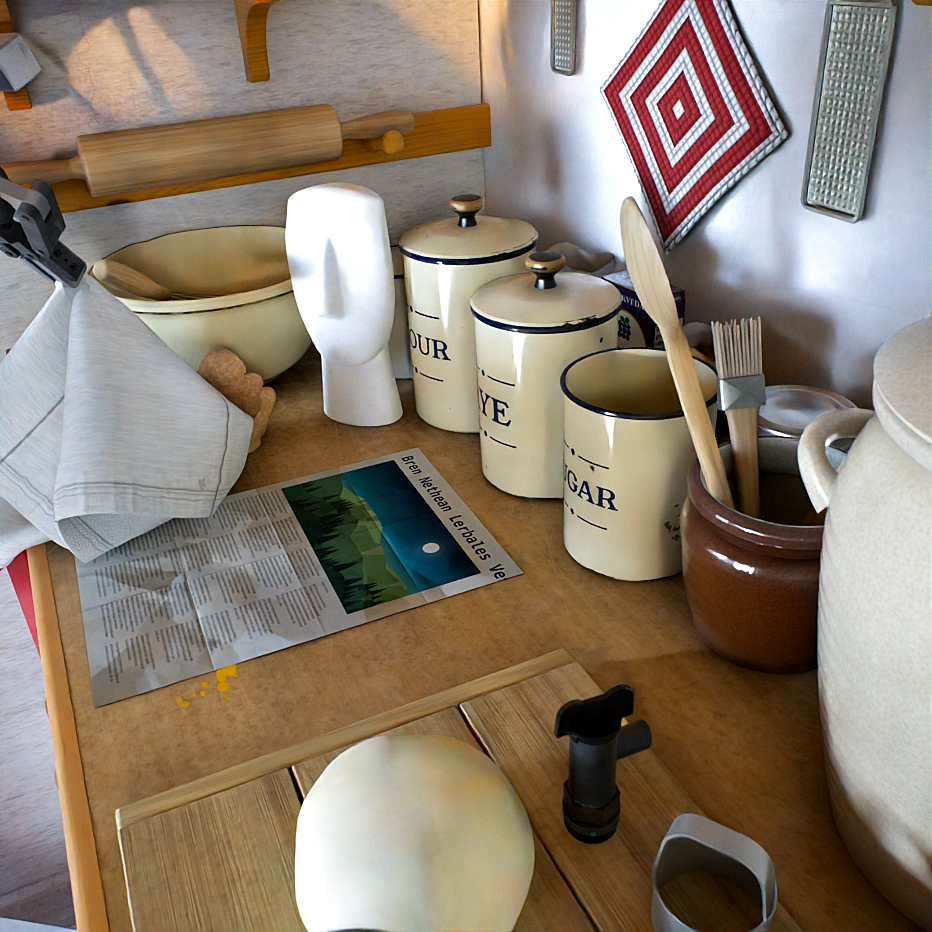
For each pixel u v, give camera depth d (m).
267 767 0.503
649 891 0.429
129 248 0.992
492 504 0.753
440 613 0.639
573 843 0.453
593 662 0.590
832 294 0.723
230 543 0.723
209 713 0.568
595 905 0.424
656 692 0.564
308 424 0.890
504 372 0.707
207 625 0.639
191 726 0.559
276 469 0.819
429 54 1.102
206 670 0.600
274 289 0.858
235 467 0.759
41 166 0.923
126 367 0.690
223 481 0.750
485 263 0.773
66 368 0.682
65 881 1.395
